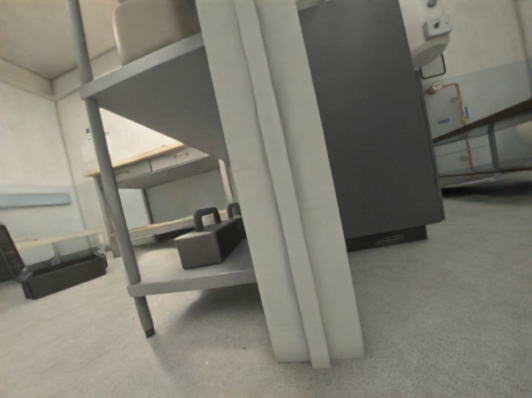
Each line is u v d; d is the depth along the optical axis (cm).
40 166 203.5
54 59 201.9
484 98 155.0
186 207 211.3
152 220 212.8
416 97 54.1
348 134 58.2
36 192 195.9
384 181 57.7
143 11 34.6
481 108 156.2
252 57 22.3
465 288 32.8
